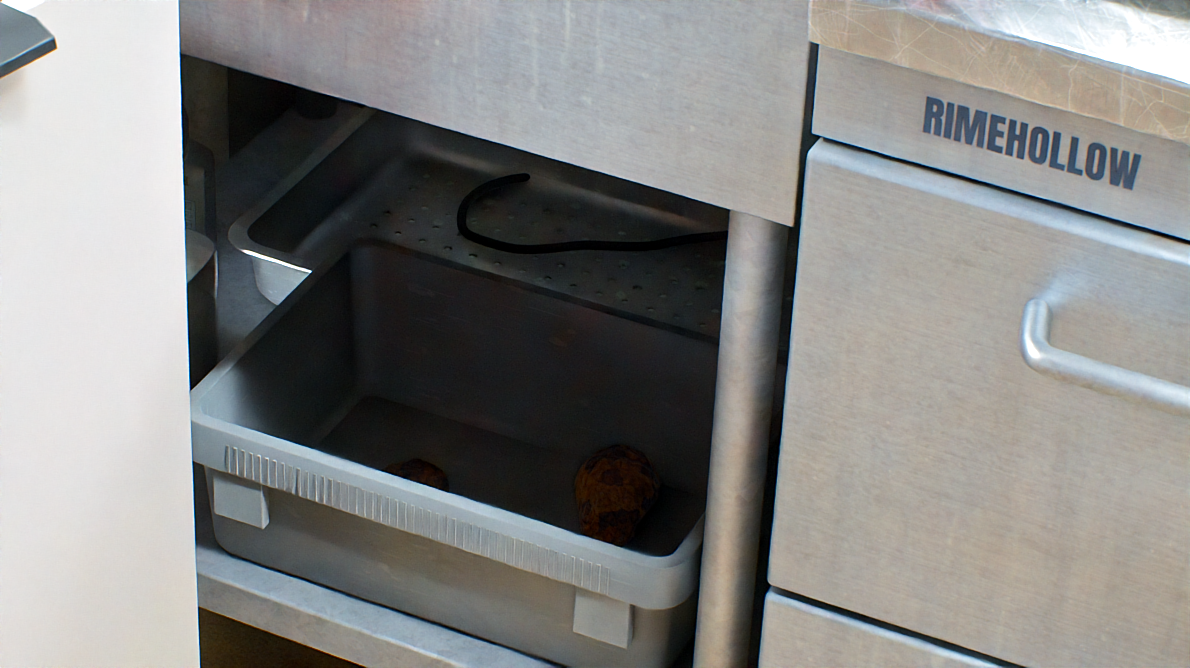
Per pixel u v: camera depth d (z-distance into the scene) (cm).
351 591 229.5
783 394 234.5
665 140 189.2
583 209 275.8
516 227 273.1
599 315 239.0
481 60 192.6
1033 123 171.0
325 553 228.4
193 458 227.7
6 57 165.1
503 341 244.0
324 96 286.8
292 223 266.5
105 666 197.1
